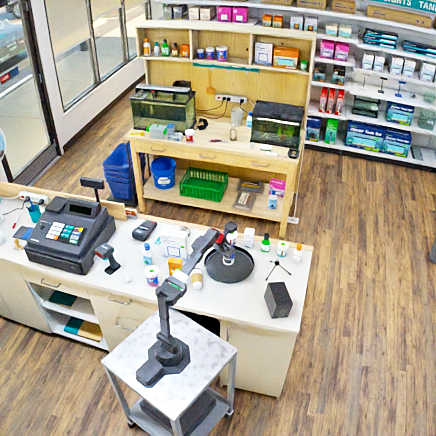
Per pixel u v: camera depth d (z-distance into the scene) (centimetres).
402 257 357.0
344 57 414.8
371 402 253.5
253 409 253.9
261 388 248.6
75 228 225.1
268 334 207.9
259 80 343.2
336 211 406.7
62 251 218.0
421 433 232.5
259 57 318.1
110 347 268.9
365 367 274.6
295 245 241.2
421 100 427.7
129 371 184.7
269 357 222.1
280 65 314.0
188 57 333.9
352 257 358.0
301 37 291.5
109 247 214.7
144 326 204.5
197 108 377.8
